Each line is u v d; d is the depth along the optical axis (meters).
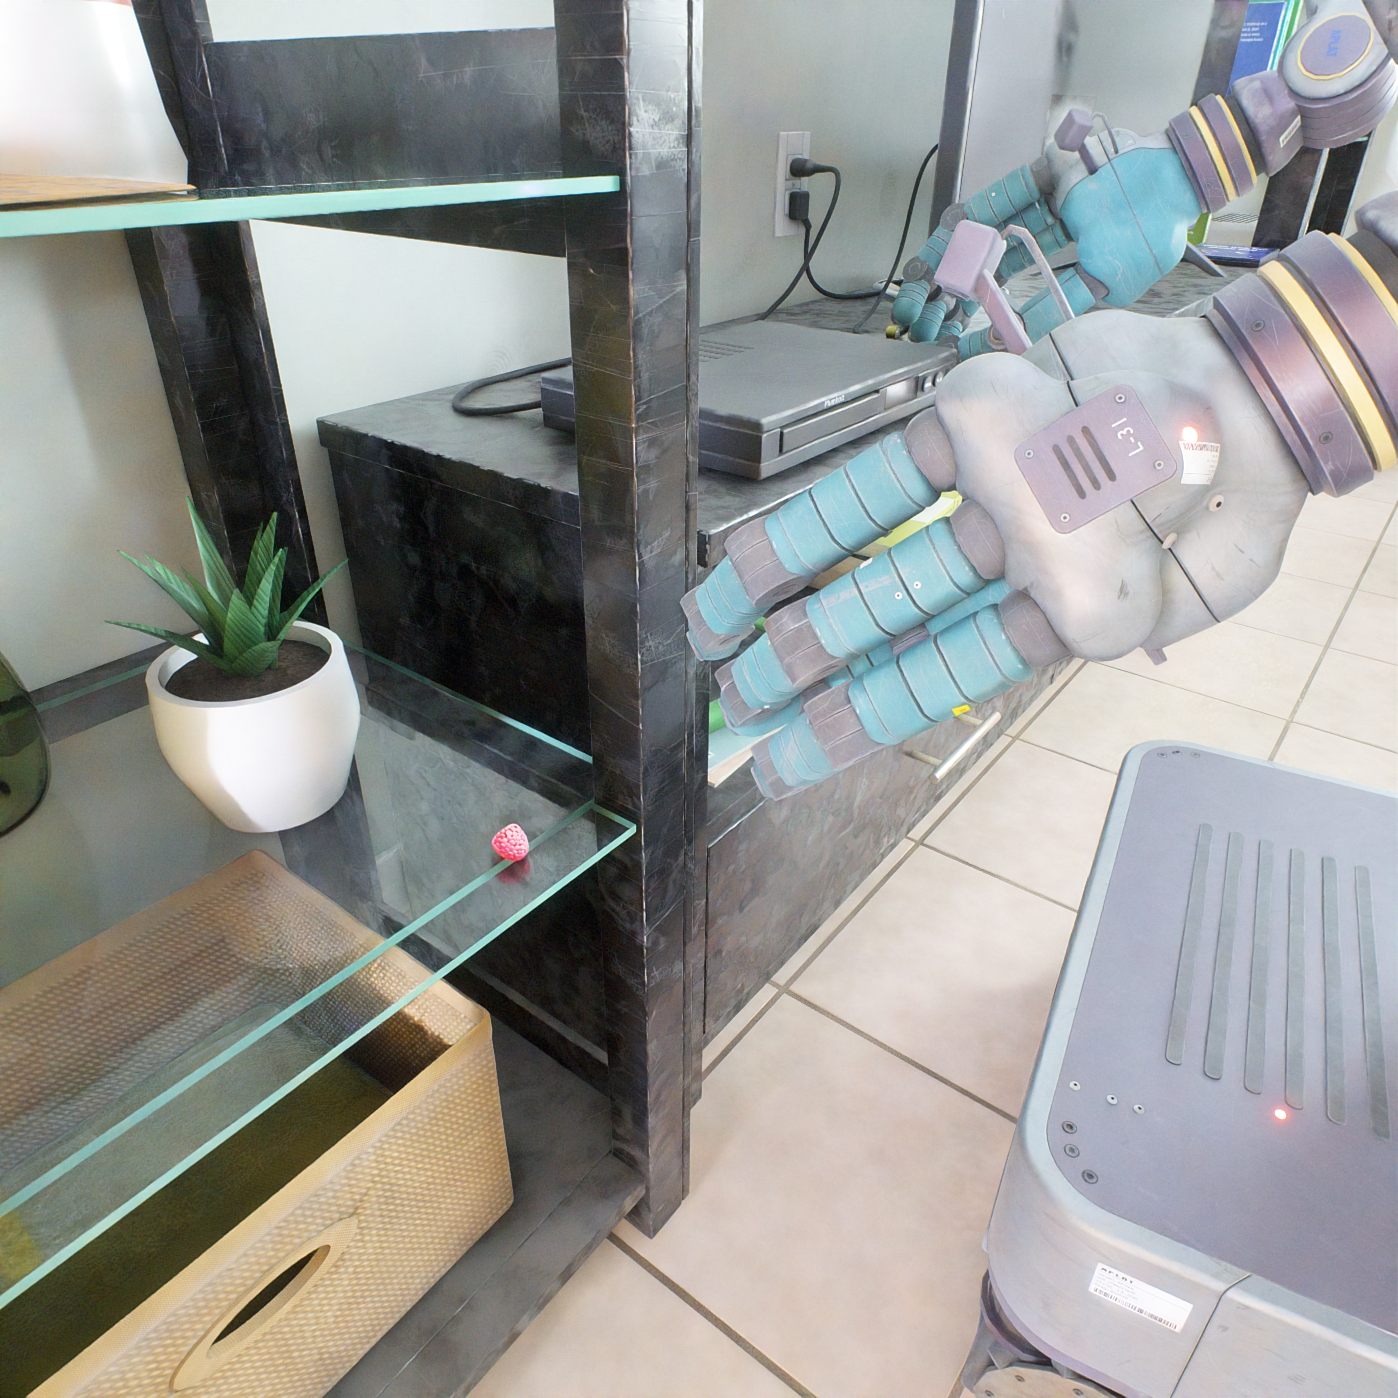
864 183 1.408
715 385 0.743
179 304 0.688
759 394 0.721
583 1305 0.757
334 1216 0.578
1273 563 0.346
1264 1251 0.511
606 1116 0.807
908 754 1.063
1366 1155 0.558
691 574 0.543
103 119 0.426
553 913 0.914
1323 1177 0.546
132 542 0.765
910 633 0.477
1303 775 0.878
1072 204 0.831
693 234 0.457
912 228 1.556
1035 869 1.198
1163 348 0.344
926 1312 0.755
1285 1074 0.604
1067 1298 0.553
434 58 0.505
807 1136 0.884
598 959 0.898
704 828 0.754
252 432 0.761
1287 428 0.323
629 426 0.469
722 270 1.221
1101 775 1.368
